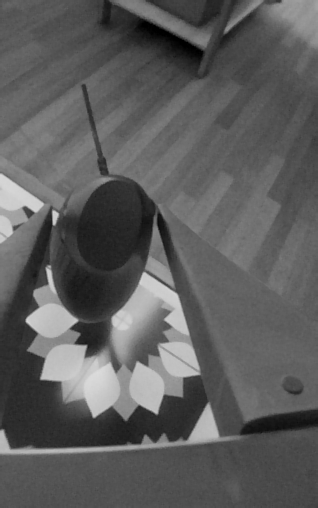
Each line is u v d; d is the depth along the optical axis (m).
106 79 1.717
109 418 0.233
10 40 1.728
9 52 1.683
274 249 1.452
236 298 0.092
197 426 0.243
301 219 1.558
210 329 0.082
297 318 0.085
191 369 0.260
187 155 1.586
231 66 1.990
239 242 1.431
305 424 0.062
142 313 0.272
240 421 0.060
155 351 0.261
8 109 1.509
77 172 1.426
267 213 1.530
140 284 0.284
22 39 1.748
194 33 1.767
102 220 0.134
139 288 0.281
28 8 1.890
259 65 2.060
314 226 1.555
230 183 1.563
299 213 1.572
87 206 0.132
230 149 1.661
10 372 0.081
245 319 0.084
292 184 1.645
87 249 0.138
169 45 1.962
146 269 0.291
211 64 1.956
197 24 1.785
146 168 1.505
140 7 1.790
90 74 1.712
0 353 0.074
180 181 1.510
